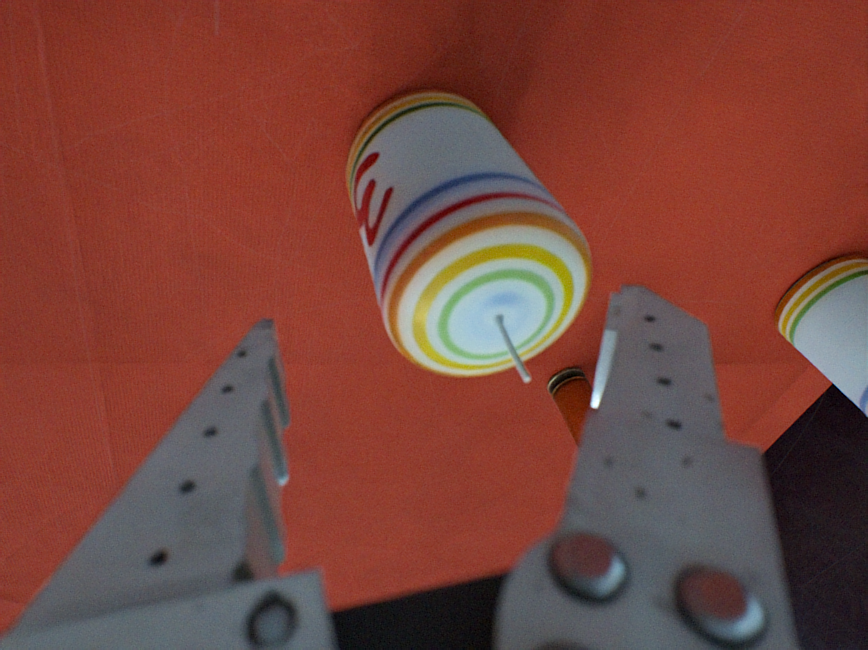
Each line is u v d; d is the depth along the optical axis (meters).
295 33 0.144
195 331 0.200
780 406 0.340
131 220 0.167
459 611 0.051
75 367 0.198
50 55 0.135
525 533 0.375
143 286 0.183
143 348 0.199
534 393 0.273
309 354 0.220
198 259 0.181
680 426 0.073
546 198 0.120
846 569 0.416
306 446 0.258
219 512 0.064
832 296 0.247
